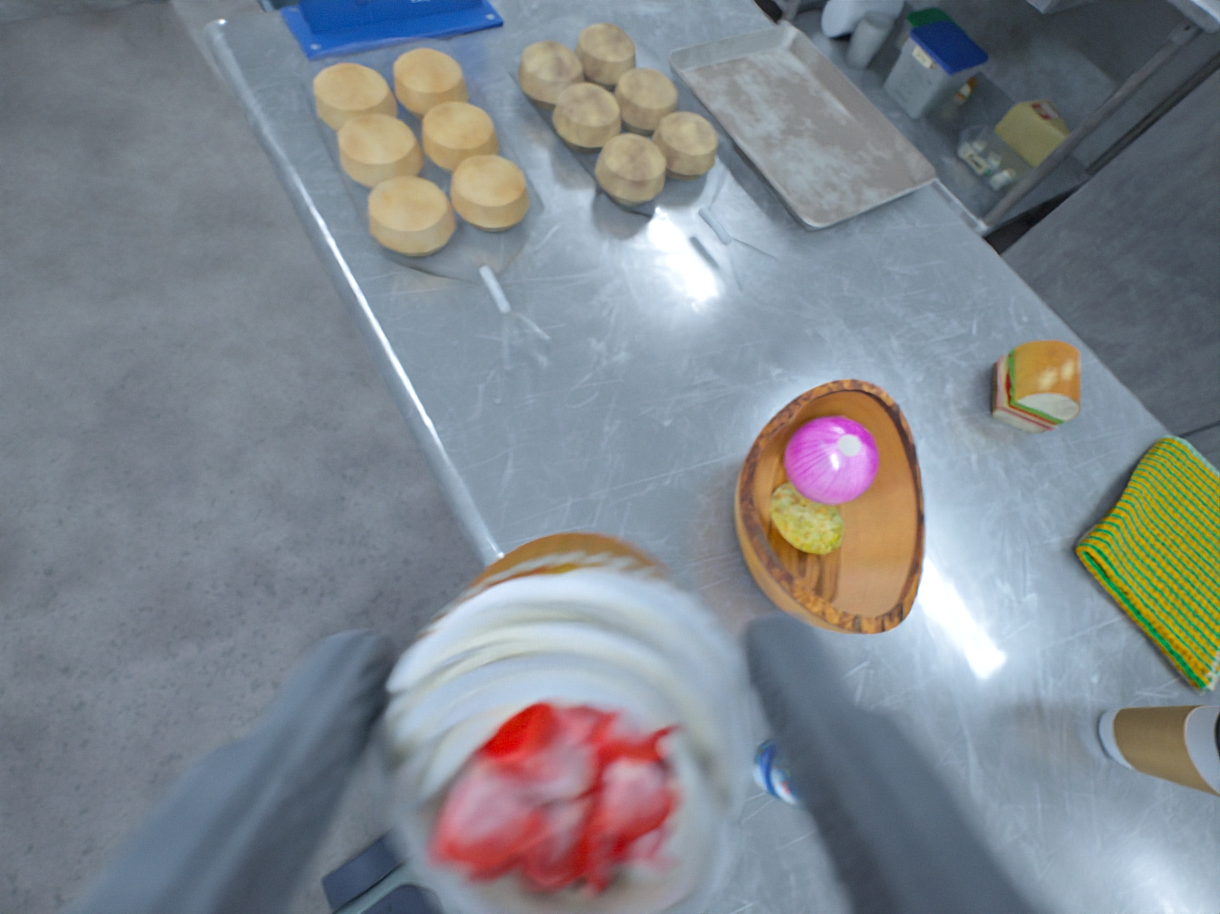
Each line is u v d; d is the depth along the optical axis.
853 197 0.652
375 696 0.086
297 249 1.513
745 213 0.610
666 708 0.078
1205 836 0.423
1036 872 0.391
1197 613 0.484
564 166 0.590
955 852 0.053
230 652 1.107
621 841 0.079
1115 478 0.551
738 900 0.353
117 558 1.139
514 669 0.076
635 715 0.079
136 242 1.436
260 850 0.055
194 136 1.605
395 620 1.184
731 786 0.086
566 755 0.076
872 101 1.853
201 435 1.268
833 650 0.430
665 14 0.738
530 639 0.078
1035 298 0.639
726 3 0.775
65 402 1.244
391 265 0.501
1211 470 0.557
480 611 0.085
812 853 0.371
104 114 1.580
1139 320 1.444
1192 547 0.513
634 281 0.544
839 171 0.667
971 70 2.048
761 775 0.374
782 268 0.586
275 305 1.433
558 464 0.452
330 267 0.496
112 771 1.001
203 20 1.799
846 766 0.063
